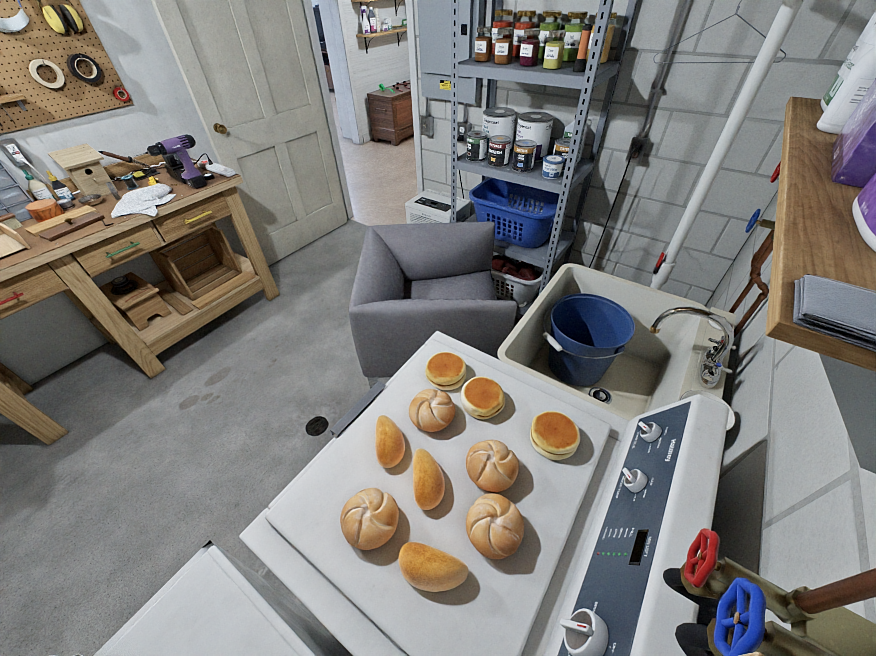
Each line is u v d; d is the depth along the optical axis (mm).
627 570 568
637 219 2017
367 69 4676
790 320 308
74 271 1715
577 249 2322
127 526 1607
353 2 4182
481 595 632
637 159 1808
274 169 2724
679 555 540
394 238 1945
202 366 2253
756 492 688
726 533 727
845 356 296
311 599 652
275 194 2809
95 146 2020
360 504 690
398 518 723
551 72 1517
